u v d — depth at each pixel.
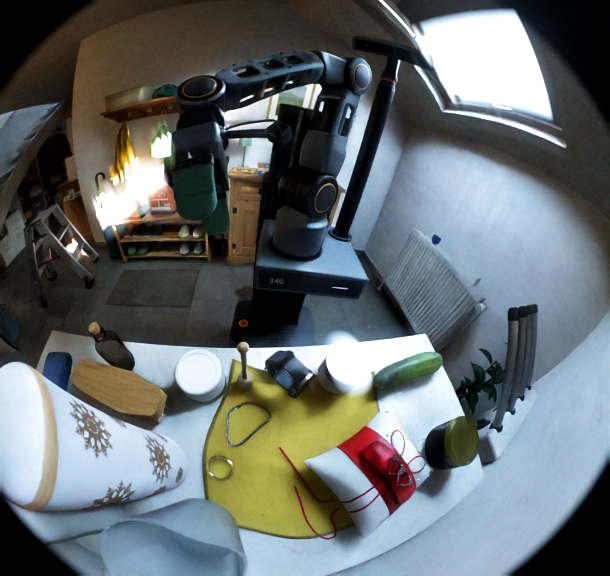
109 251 1.464
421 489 0.158
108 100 0.549
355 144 1.435
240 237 1.590
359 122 1.281
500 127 0.441
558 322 0.379
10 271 0.817
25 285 0.862
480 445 0.243
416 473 0.148
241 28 0.545
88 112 0.609
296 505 0.147
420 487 0.161
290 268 0.482
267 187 0.600
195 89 0.142
